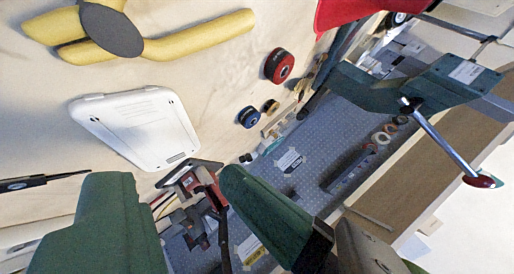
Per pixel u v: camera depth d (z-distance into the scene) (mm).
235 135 302
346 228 52
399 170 518
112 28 62
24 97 68
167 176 222
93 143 107
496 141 353
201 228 509
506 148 546
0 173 83
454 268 472
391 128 622
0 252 122
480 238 483
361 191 590
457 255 480
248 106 233
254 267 554
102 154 120
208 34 92
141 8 72
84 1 55
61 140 92
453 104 217
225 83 157
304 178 623
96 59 68
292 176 635
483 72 197
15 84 63
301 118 602
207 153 272
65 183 117
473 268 464
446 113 595
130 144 118
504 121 199
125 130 105
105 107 85
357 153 579
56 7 56
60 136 90
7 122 70
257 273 547
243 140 370
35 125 78
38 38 54
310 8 158
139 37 70
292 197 532
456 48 707
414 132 600
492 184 230
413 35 775
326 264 54
